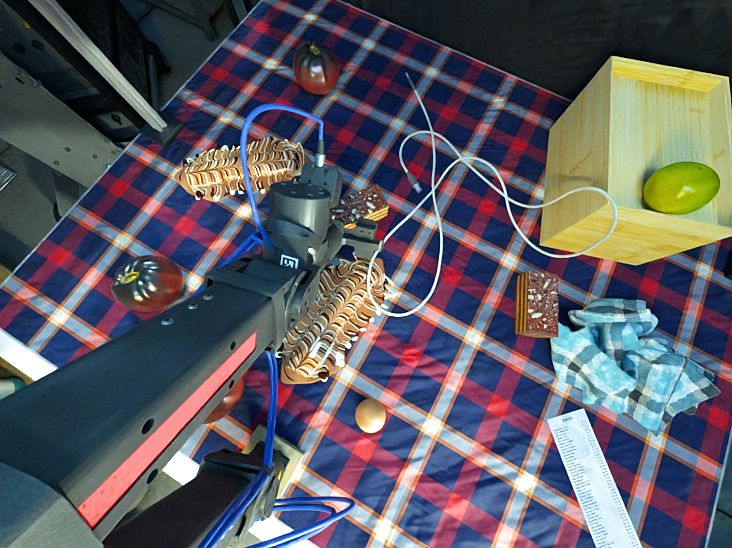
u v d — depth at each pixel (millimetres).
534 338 470
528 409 443
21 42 887
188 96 582
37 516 78
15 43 882
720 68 446
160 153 548
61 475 87
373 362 458
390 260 500
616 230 415
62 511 83
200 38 1639
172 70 1580
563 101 589
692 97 437
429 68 606
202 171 522
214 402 165
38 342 460
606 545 400
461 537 401
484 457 426
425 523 405
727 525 1079
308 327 463
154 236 507
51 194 1387
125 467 110
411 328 472
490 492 415
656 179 359
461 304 483
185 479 418
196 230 510
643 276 498
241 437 429
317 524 211
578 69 541
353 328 469
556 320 438
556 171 508
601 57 508
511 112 581
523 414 441
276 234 277
